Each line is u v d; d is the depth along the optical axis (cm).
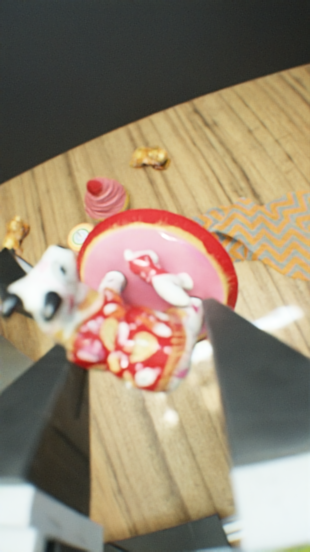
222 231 38.5
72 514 6.5
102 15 33.6
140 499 32.2
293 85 48.6
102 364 7.9
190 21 37.7
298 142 44.3
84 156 51.3
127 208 43.3
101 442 35.4
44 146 49.6
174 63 43.5
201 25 38.7
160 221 11.7
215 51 43.3
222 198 43.3
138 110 49.7
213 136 47.5
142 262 10.4
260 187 42.8
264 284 38.1
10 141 46.0
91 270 12.1
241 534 27.3
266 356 6.9
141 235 11.5
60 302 6.4
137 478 33.2
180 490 31.8
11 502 5.3
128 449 34.5
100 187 39.5
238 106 48.9
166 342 8.0
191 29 38.9
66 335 7.5
